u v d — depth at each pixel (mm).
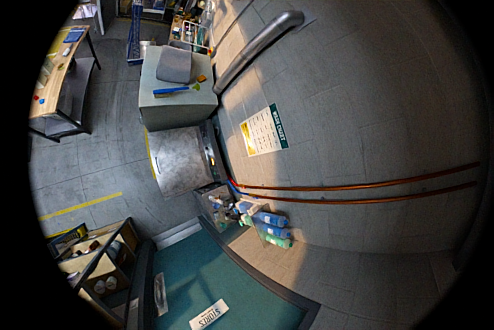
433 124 154
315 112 514
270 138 735
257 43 524
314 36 390
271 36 477
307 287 347
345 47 322
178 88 631
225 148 1171
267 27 434
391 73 234
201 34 911
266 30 447
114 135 855
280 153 714
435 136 153
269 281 447
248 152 916
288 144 657
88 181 457
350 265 370
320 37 374
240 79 808
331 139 491
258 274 517
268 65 617
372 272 251
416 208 216
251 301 353
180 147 959
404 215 258
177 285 415
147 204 1081
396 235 273
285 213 794
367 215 400
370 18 185
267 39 497
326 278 361
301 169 636
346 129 433
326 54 393
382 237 329
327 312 167
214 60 1023
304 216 680
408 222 236
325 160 531
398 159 288
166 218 1230
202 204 1327
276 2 413
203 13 1063
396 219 286
